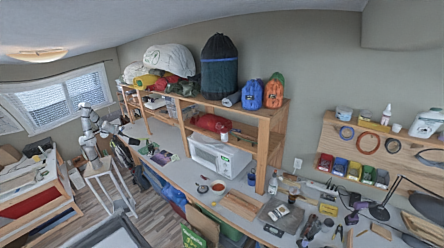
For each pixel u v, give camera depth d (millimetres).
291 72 1218
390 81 775
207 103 1308
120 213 564
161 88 1723
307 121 1278
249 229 1065
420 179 783
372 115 929
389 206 961
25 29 603
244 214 1175
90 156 1598
